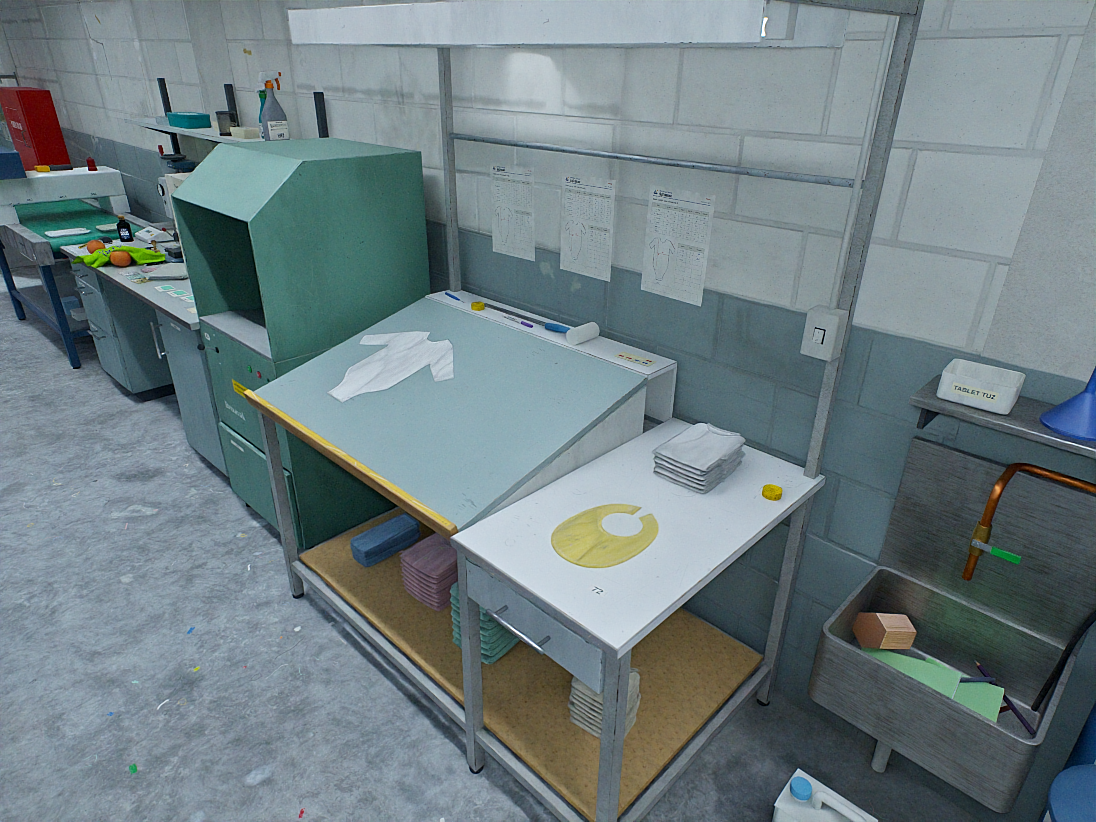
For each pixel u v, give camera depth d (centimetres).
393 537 247.1
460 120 239.6
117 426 370.1
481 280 258.1
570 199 215.9
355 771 193.4
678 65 178.1
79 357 452.8
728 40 108.9
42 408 387.4
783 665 214.6
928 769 149.0
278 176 220.3
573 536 156.6
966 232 145.2
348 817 181.9
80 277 366.5
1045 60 128.6
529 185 226.2
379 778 191.6
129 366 383.8
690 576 145.5
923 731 147.0
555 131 212.1
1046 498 148.4
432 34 153.8
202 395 301.8
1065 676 147.4
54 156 561.3
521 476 169.3
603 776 148.1
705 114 176.9
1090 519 144.1
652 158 185.3
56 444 352.2
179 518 297.5
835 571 191.5
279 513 238.1
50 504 305.6
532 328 227.5
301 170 219.4
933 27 138.6
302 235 226.2
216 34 338.3
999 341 146.9
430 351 224.1
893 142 149.7
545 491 173.4
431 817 182.1
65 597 253.8
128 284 323.7
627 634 130.4
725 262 185.6
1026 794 173.8
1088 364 137.7
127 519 296.4
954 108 140.2
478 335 228.3
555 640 143.6
